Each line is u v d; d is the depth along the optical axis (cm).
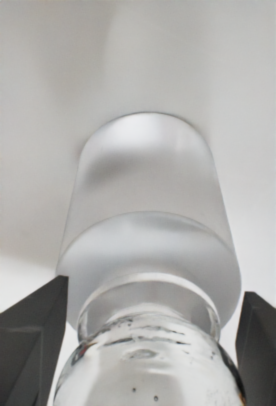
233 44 14.8
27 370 10.2
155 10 14.4
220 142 15.9
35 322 11.0
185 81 15.2
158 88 15.3
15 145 15.9
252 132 15.7
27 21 14.6
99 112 15.5
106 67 15.0
